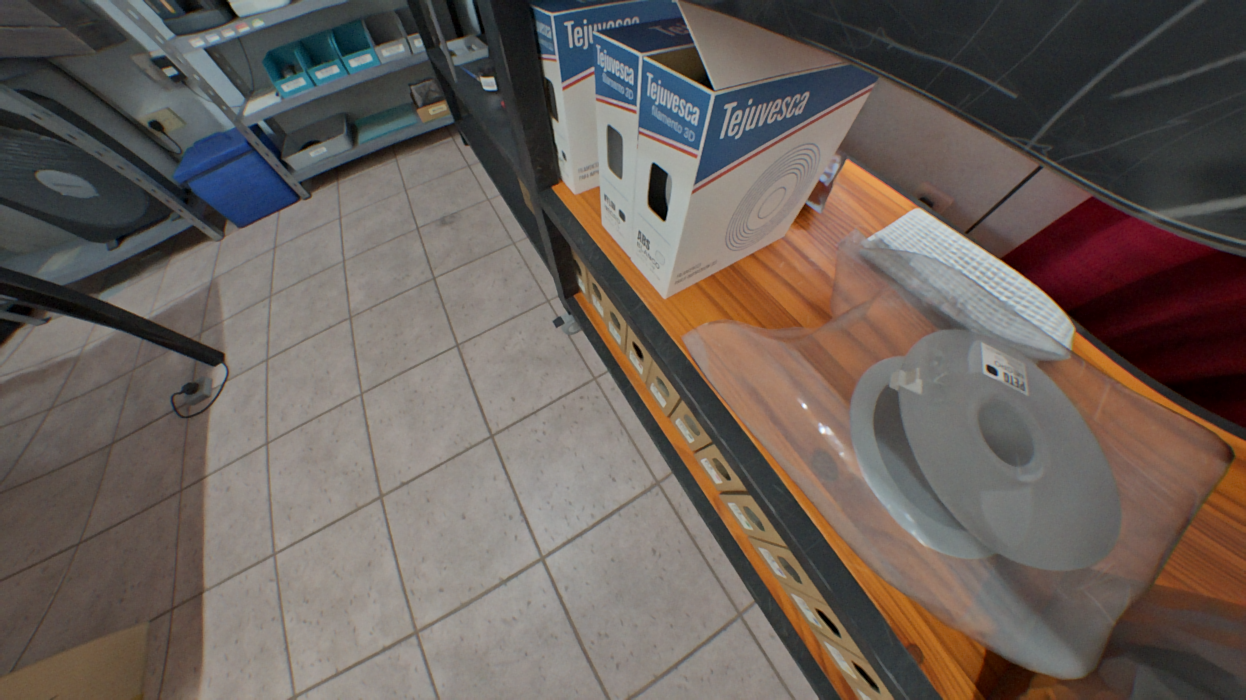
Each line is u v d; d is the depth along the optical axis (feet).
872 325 1.051
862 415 0.882
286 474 2.202
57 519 1.973
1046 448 0.621
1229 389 1.012
